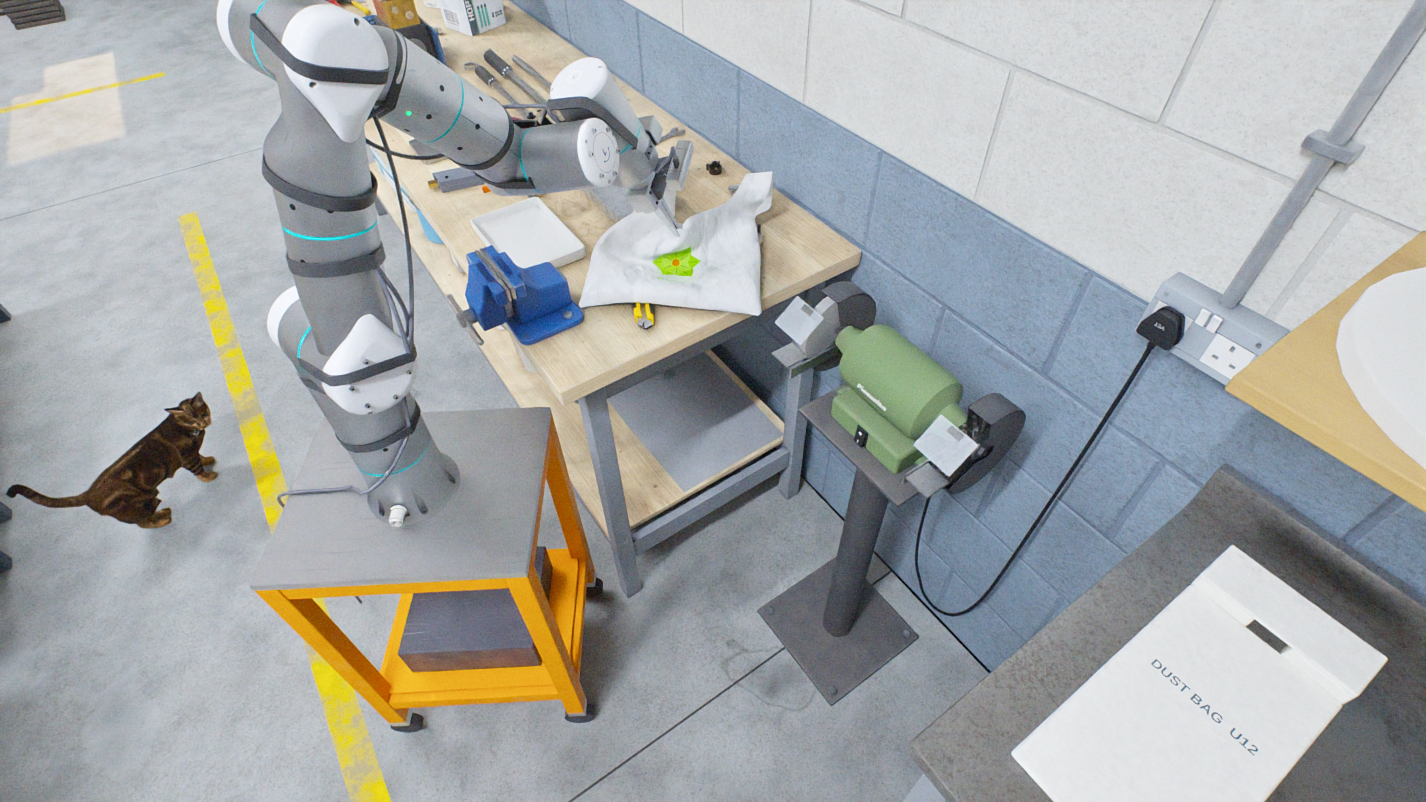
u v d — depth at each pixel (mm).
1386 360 565
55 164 3564
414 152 1775
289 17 705
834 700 1719
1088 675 874
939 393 1093
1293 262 835
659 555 2007
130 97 4080
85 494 1870
